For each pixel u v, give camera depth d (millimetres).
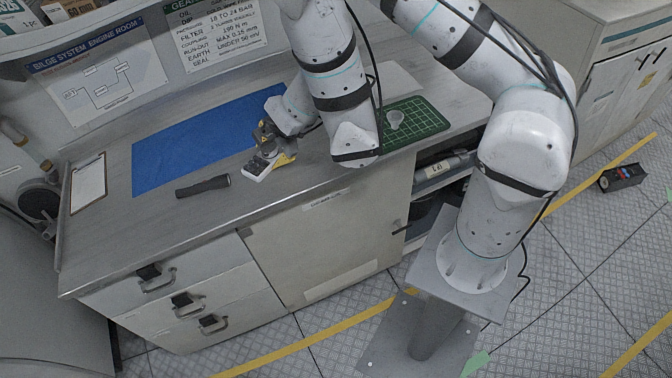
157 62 1002
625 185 1840
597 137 1696
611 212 1773
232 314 1277
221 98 1180
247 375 1408
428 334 1056
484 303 656
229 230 917
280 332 1532
